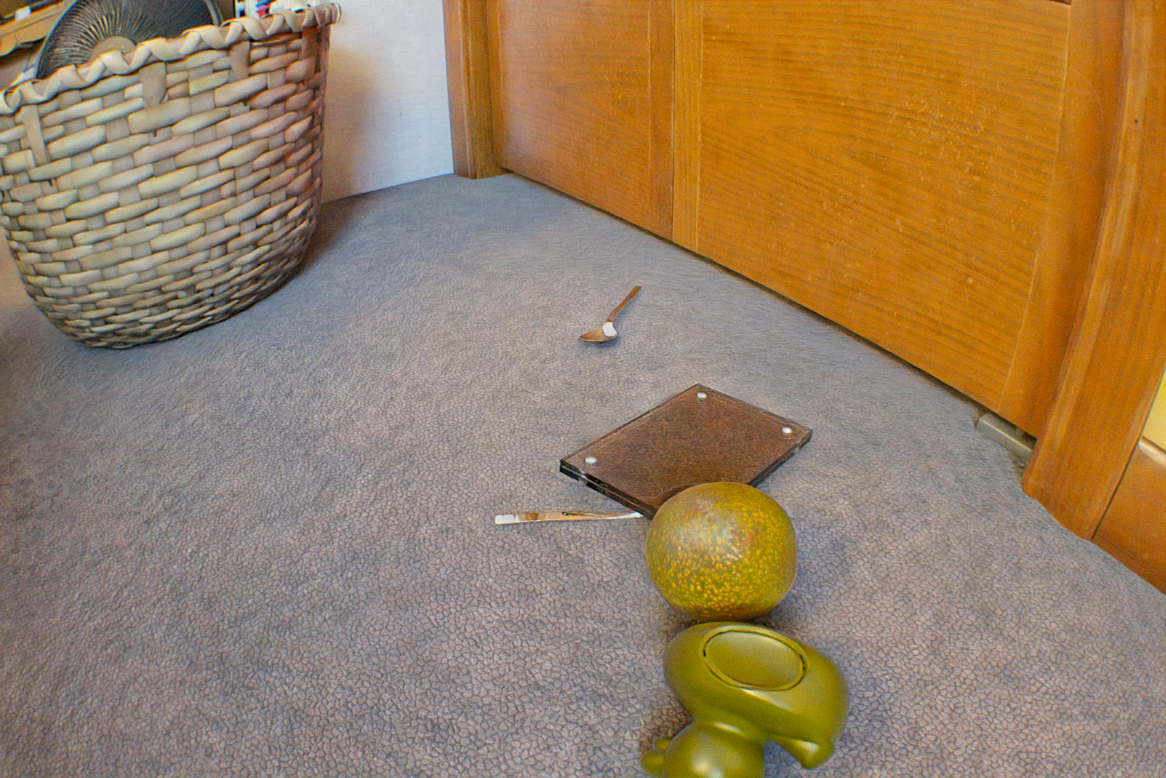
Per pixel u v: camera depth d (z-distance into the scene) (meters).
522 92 0.949
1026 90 0.375
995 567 0.389
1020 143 0.396
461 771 0.294
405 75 1.015
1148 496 0.350
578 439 0.513
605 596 0.389
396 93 1.023
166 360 0.630
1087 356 0.373
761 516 0.327
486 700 0.330
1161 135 0.274
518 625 0.371
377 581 0.396
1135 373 0.338
